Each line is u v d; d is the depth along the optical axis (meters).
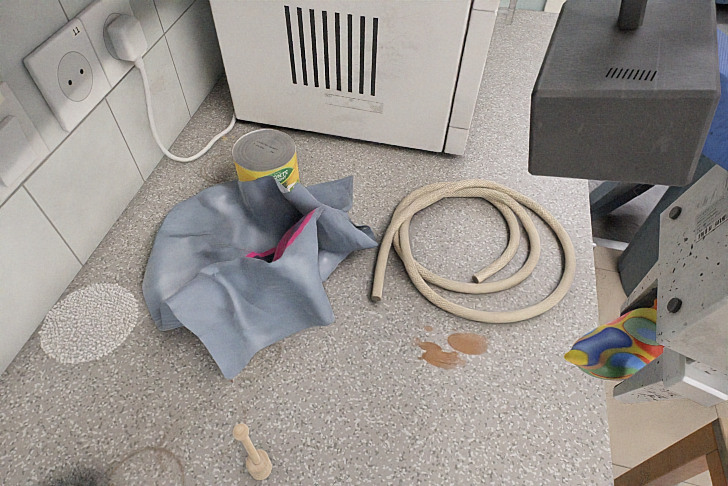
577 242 0.641
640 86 0.136
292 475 0.461
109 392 0.508
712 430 0.546
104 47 0.560
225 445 0.477
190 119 0.788
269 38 0.646
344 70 0.657
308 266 0.498
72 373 0.521
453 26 0.579
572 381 0.523
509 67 0.893
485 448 0.479
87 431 0.484
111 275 0.598
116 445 0.476
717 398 0.195
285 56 0.661
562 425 0.494
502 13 0.862
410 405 0.504
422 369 0.528
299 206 0.564
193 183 0.698
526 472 0.466
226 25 0.647
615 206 1.896
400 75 0.643
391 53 0.623
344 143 0.757
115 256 0.616
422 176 0.714
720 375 0.194
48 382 0.515
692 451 0.574
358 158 0.736
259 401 0.504
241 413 0.496
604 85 0.140
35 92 0.492
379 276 0.588
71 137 0.548
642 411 1.428
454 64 0.615
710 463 0.543
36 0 0.476
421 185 0.702
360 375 0.523
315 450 0.475
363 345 0.545
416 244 0.635
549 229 0.654
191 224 0.602
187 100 0.768
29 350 0.537
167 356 0.534
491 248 0.633
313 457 0.471
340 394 0.510
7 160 0.459
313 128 0.746
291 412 0.497
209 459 0.469
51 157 0.526
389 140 0.730
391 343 0.547
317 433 0.485
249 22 0.636
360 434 0.485
